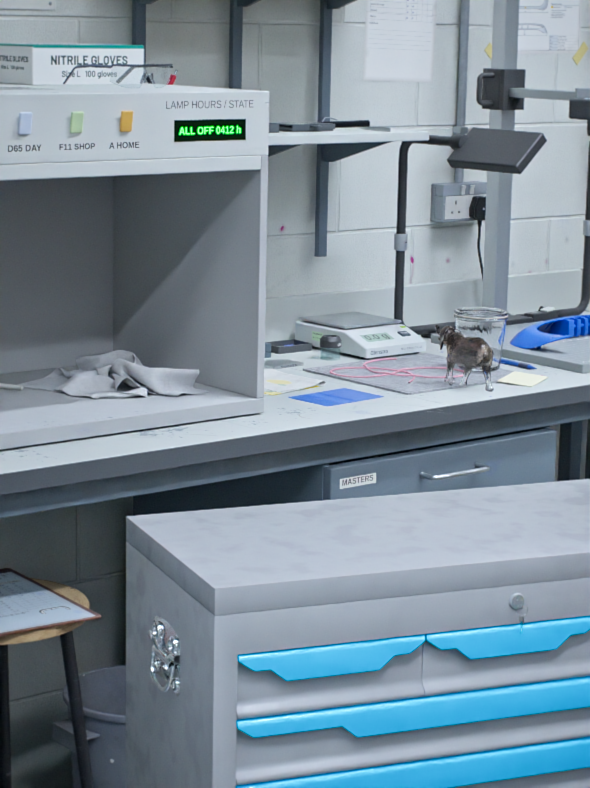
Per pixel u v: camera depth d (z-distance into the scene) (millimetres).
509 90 4211
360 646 1738
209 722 1705
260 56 3986
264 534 1851
